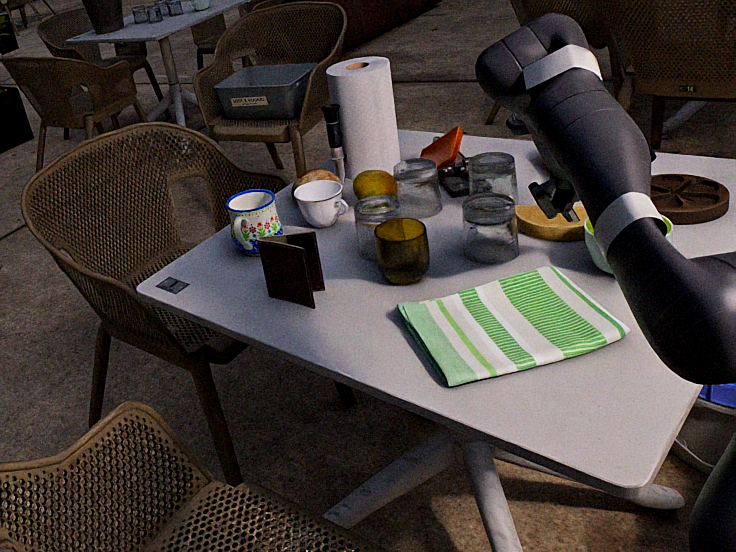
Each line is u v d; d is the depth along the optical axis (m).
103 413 2.124
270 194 1.276
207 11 3.853
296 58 3.092
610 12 2.287
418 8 5.674
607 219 0.573
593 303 0.912
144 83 5.822
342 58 5.102
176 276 1.279
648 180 0.583
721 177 1.156
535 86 0.709
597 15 2.843
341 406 1.917
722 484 0.538
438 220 1.242
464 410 0.830
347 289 1.114
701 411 1.427
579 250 1.064
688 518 1.409
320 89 3.041
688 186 1.124
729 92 2.173
